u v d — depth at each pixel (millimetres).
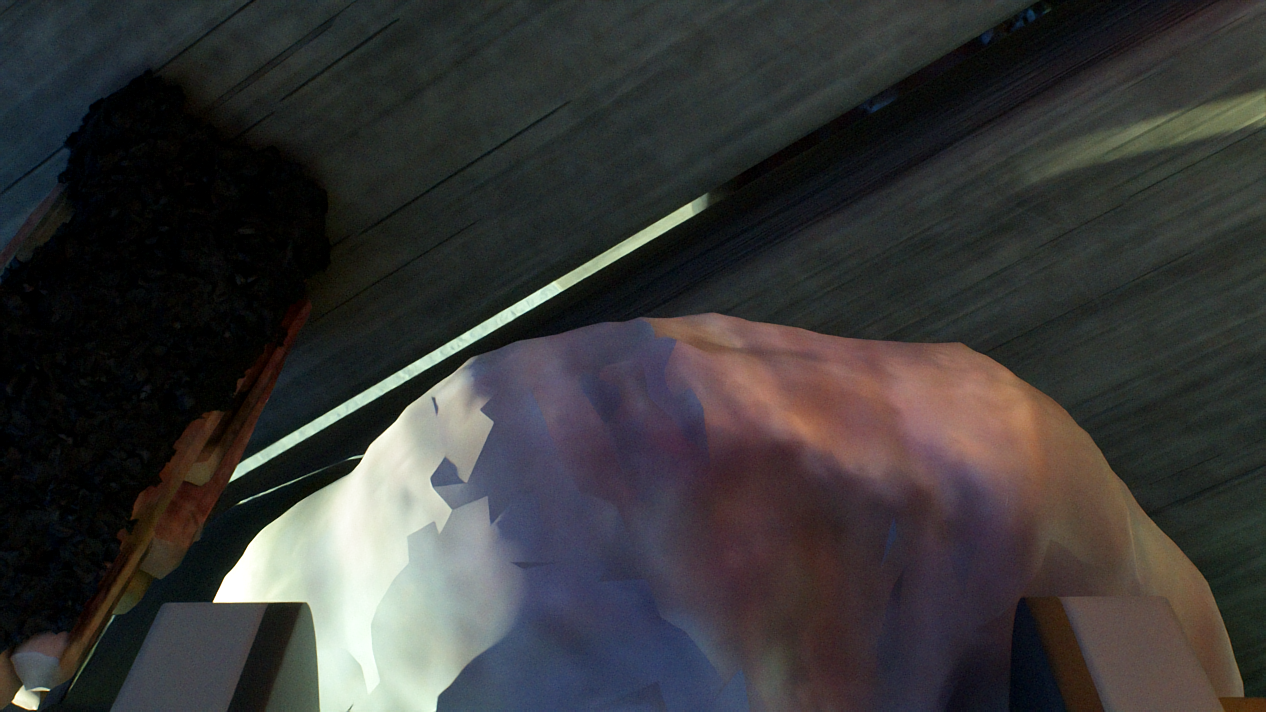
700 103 264
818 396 134
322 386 304
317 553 136
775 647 125
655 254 300
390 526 131
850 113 782
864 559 129
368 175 282
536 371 135
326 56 274
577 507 127
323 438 336
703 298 282
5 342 254
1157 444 275
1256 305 261
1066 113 254
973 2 248
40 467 245
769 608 125
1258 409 269
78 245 263
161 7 276
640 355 134
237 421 272
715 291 281
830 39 255
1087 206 259
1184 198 255
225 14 274
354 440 326
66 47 283
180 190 273
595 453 129
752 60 259
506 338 314
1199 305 263
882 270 271
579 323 300
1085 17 263
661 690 124
